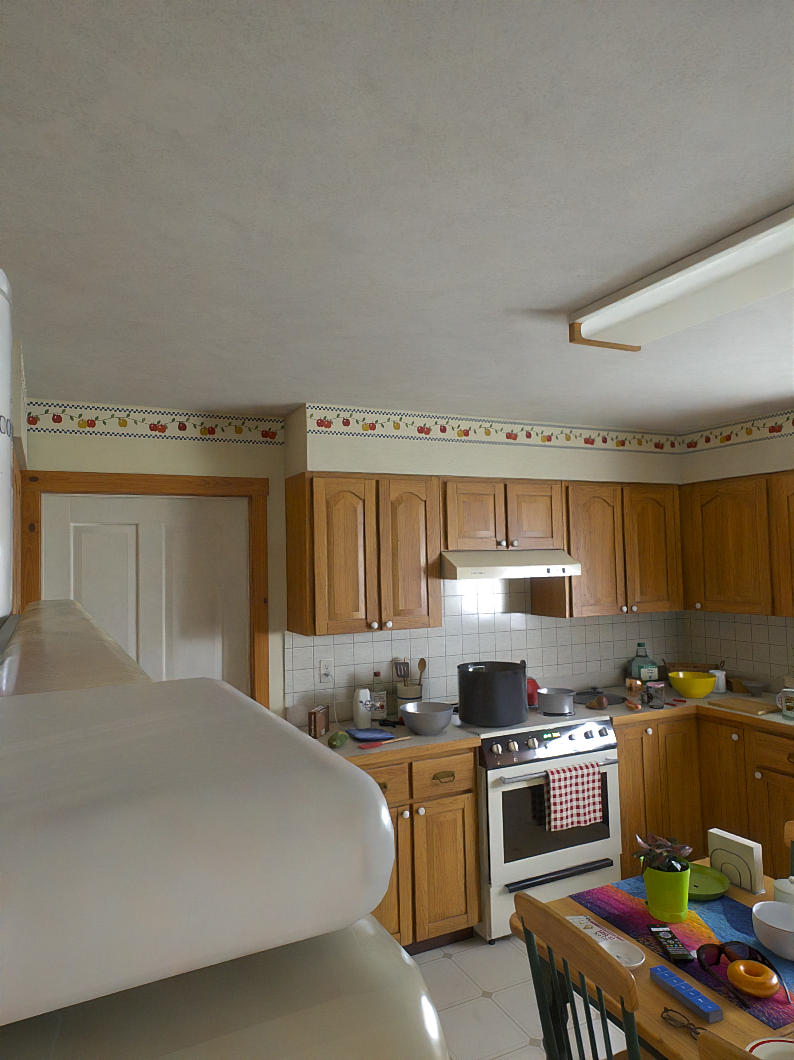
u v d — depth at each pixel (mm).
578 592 3854
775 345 2515
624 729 3580
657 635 4528
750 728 3541
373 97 1119
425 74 1070
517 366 2692
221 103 1127
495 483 3654
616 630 4382
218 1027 53
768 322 2261
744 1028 1480
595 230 1588
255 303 1980
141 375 2706
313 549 3215
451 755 3150
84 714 78
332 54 1025
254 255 1673
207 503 3420
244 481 3400
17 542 2544
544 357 2580
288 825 50
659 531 4139
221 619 3431
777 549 3711
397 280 1839
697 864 2167
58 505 3138
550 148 1268
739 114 1192
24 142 1224
